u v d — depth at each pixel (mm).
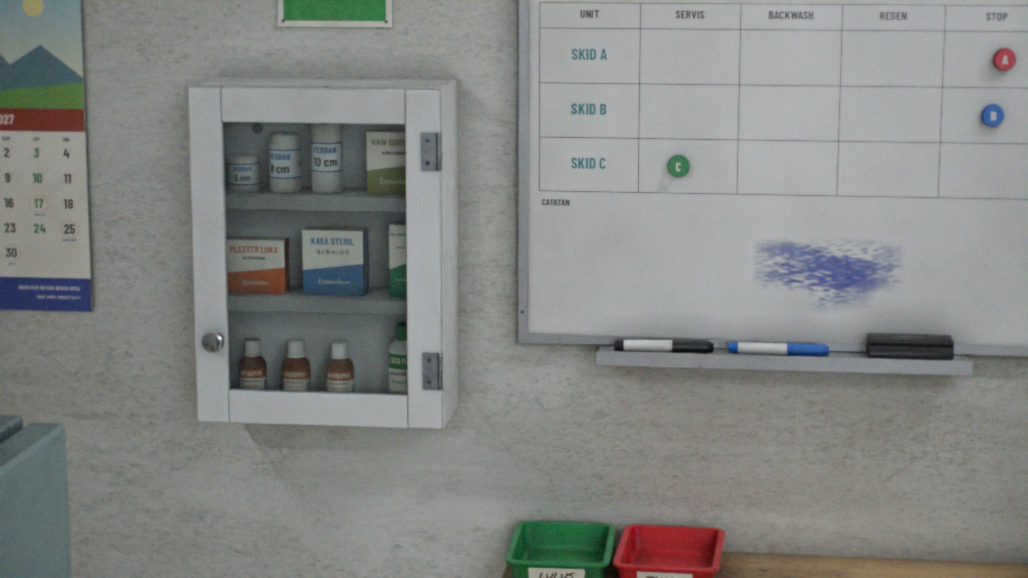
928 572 2711
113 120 2797
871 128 2659
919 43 2631
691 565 2727
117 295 2843
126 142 2801
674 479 2792
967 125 2643
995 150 2644
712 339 2733
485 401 2805
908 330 2701
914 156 2658
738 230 2705
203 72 2769
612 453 2796
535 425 2802
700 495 2791
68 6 2768
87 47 2783
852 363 2641
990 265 2672
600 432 2792
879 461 2751
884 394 2733
